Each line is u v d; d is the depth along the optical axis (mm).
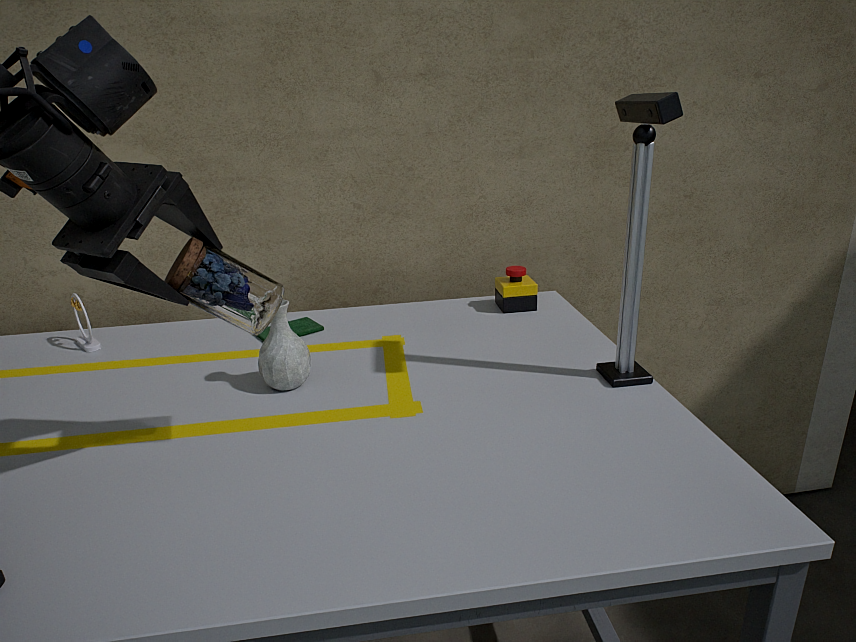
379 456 677
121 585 508
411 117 1153
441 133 1173
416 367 902
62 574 523
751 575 536
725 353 1467
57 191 471
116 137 1084
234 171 1136
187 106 1084
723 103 1242
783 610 558
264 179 1150
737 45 1204
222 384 875
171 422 773
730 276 1392
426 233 1239
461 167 1202
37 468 684
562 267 1316
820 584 1378
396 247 1240
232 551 541
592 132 1220
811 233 1386
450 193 1218
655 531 542
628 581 505
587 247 1308
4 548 558
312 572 513
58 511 608
